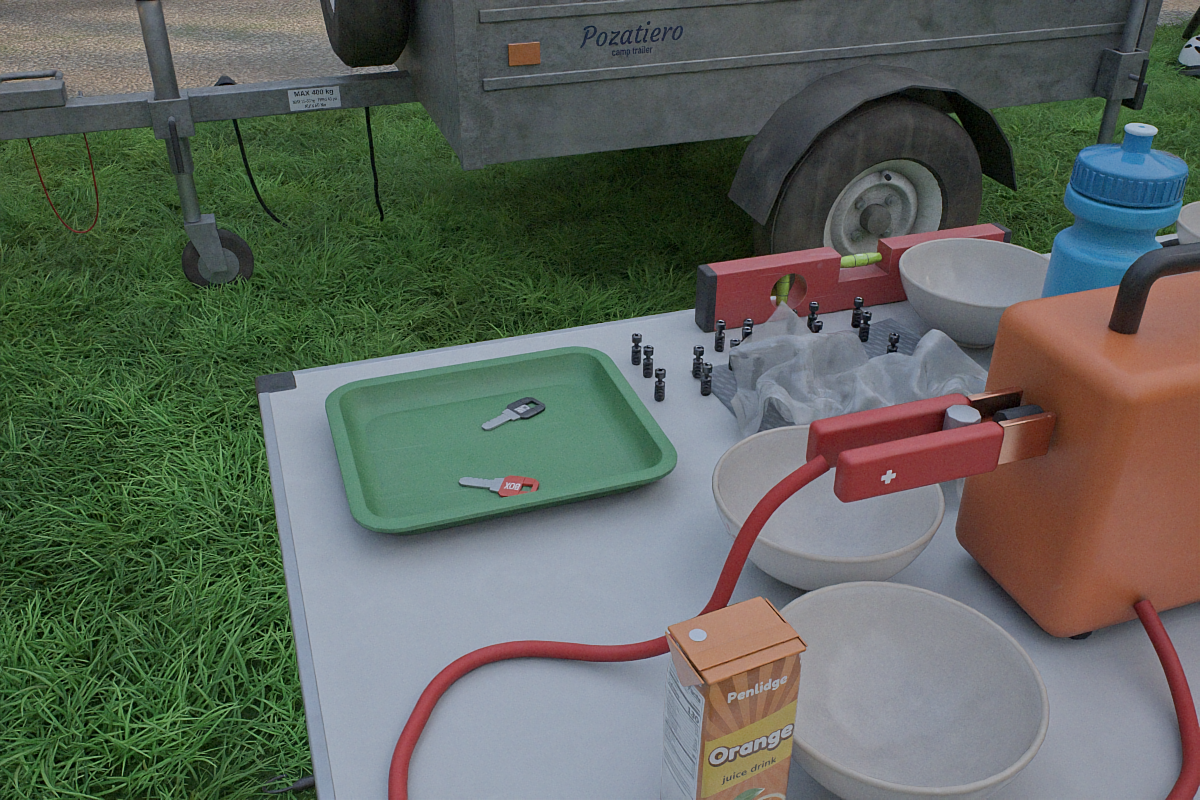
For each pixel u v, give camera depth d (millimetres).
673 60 2098
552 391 819
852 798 467
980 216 2933
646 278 2569
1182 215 984
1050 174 3244
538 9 1961
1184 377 514
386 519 657
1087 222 743
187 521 1804
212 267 2490
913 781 512
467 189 3106
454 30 1918
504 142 2070
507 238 2828
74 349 2274
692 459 752
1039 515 575
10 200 2969
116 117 2319
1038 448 552
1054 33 2341
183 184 2389
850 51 2205
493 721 554
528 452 750
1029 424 541
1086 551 553
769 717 440
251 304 2441
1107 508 539
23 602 1644
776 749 453
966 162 2254
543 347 887
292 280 2569
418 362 866
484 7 1935
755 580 645
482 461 741
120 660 1525
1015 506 593
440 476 726
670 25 2062
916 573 651
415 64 2400
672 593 636
